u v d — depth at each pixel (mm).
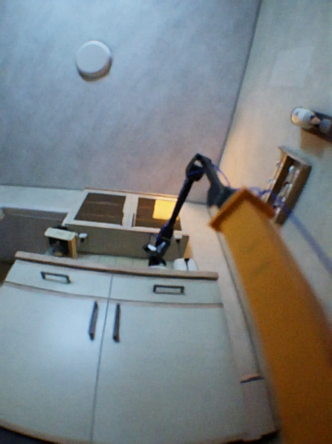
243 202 471
